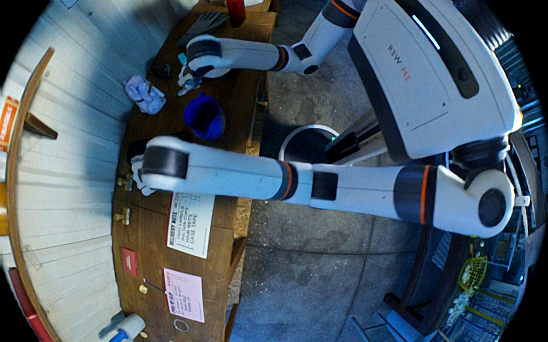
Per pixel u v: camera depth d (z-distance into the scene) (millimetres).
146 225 485
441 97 125
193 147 236
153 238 482
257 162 277
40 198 166
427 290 943
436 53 102
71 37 123
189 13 609
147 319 446
